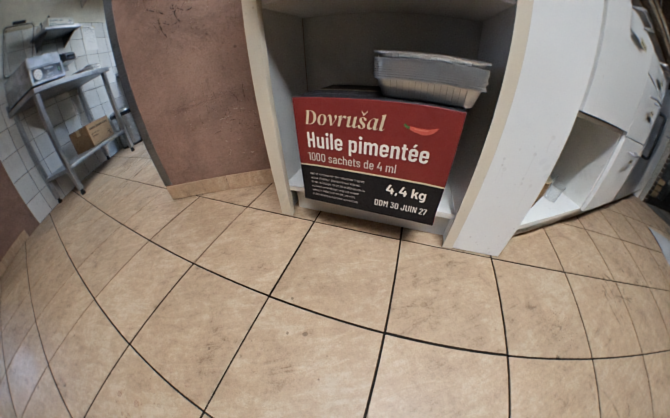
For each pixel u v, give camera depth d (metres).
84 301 0.414
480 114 0.437
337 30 0.525
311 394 0.335
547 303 0.433
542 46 0.229
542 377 0.298
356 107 0.398
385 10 0.437
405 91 0.366
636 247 0.518
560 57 0.224
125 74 0.465
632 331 0.279
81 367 0.264
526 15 0.205
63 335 0.305
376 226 0.693
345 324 0.447
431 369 0.361
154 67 0.496
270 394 0.330
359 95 0.412
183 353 0.371
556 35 0.203
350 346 0.409
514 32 0.235
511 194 0.437
